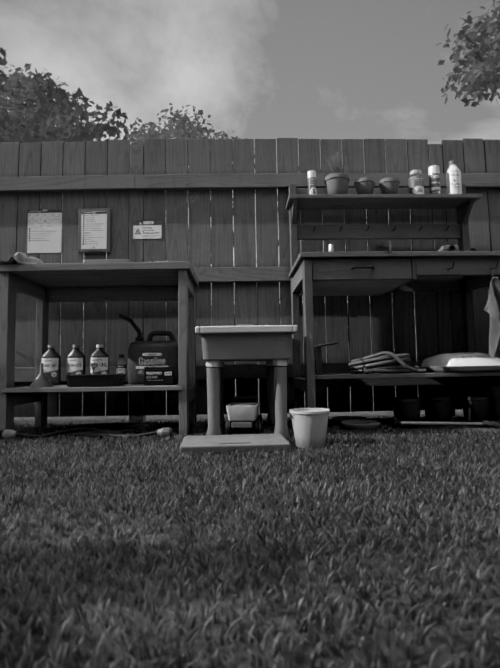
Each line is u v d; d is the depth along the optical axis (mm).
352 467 1411
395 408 2432
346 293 2715
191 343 2688
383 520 934
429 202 2790
